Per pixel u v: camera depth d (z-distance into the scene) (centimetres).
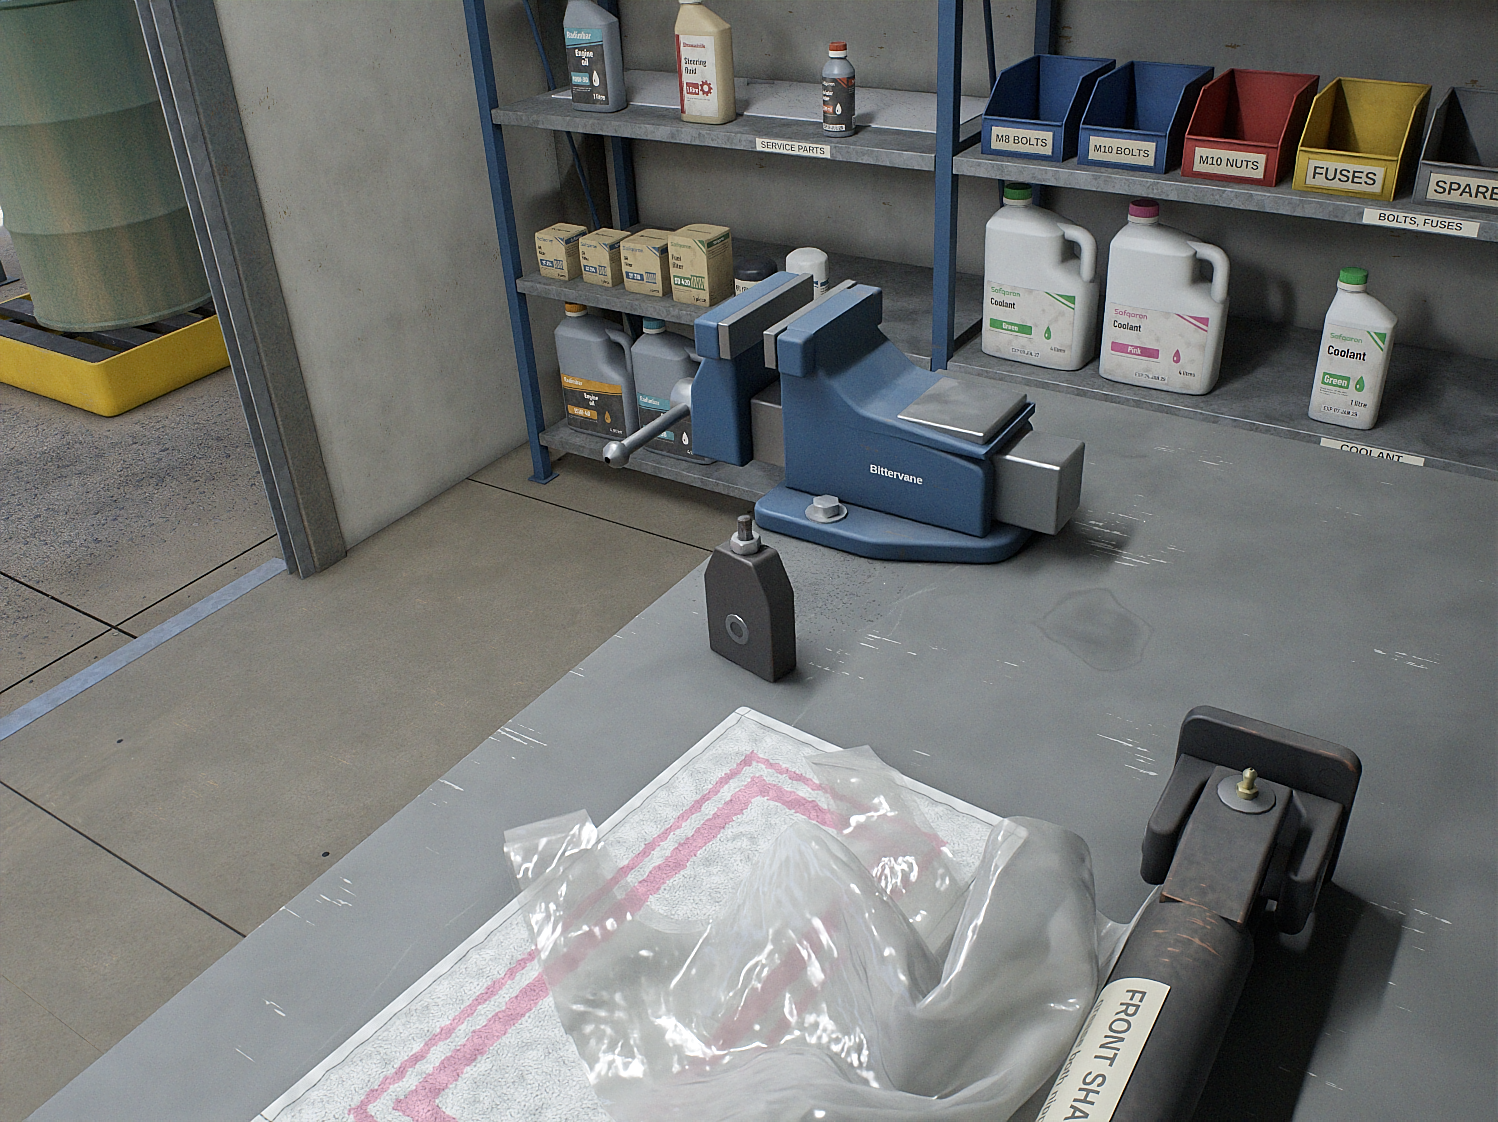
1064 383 215.8
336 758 217.8
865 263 272.9
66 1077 163.8
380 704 230.2
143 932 185.3
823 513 96.5
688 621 89.3
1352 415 195.6
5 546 288.0
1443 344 221.8
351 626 252.4
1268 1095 55.3
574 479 301.3
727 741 77.2
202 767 217.2
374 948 65.1
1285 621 85.8
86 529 293.0
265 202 238.6
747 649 83.0
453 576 266.7
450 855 70.6
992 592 90.5
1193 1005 51.8
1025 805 71.9
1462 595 87.3
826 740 77.6
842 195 274.1
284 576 270.0
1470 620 84.7
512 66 283.5
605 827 71.3
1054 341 217.9
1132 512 99.1
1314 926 63.3
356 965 64.2
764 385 103.6
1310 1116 54.3
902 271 267.5
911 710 79.7
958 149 208.8
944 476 92.4
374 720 226.3
